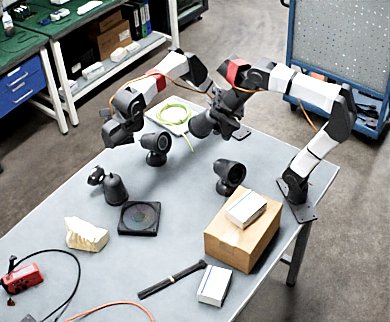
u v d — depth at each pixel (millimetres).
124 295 1149
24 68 2355
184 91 3157
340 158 2586
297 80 1063
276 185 1415
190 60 1233
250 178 1444
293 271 1886
